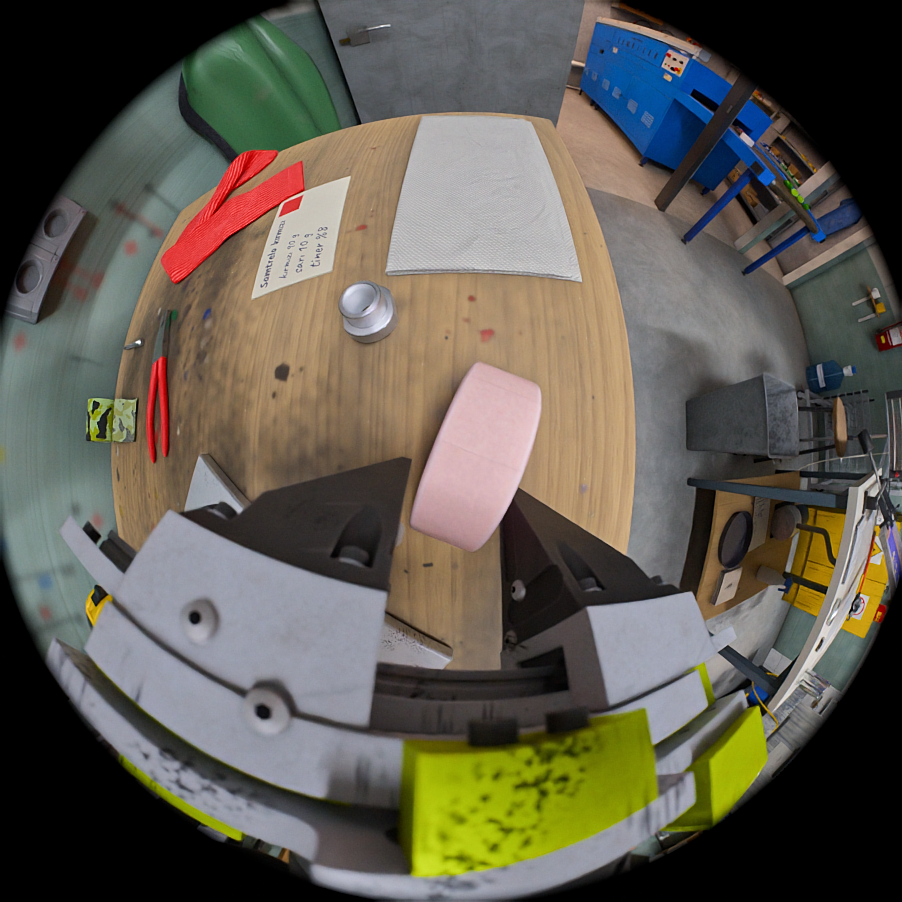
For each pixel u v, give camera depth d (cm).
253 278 15.1
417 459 13.8
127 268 13.1
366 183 15.0
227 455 14.5
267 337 14.7
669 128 56.1
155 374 14.9
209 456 14.3
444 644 13.3
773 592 85.6
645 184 104.5
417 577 13.6
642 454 99.6
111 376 15.7
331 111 26.3
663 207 99.1
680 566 95.5
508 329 13.9
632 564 5.9
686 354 99.8
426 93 46.3
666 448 98.9
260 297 14.9
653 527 97.7
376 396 14.1
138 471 15.3
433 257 13.8
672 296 101.2
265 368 14.6
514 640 5.6
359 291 12.5
